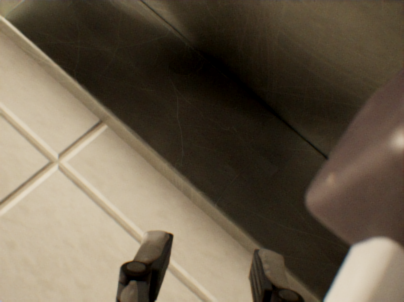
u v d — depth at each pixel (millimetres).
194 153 303
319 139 332
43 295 258
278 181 313
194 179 293
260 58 319
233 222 288
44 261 267
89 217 288
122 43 329
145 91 315
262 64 321
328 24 269
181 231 303
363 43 262
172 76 329
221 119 324
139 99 310
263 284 165
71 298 262
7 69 321
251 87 342
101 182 302
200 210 315
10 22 308
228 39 326
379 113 52
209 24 328
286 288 163
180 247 298
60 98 323
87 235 283
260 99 344
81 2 336
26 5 319
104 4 342
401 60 254
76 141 311
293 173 321
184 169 295
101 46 322
